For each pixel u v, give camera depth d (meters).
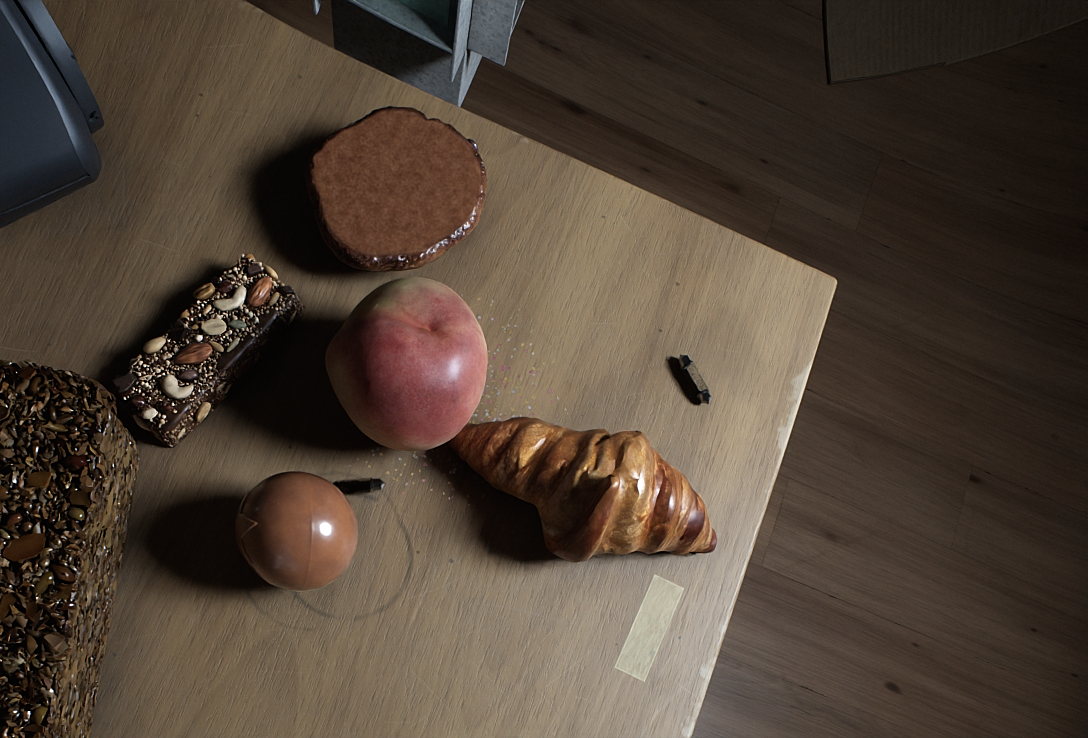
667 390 0.435
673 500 0.379
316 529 0.341
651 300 0.440
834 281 0.458
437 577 0.405
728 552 0.428
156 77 0.417
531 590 0.411
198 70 0.421
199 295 0.385
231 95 0.422
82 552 0.328
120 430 0.359
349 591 0.398
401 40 0.817
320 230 0.393
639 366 0.434
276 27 0.430
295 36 0.431
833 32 1.547
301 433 0.404
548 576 0.413
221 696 0.383
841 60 1.543
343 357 0.348
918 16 1.574
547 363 0.427
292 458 0.402
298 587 0.359
